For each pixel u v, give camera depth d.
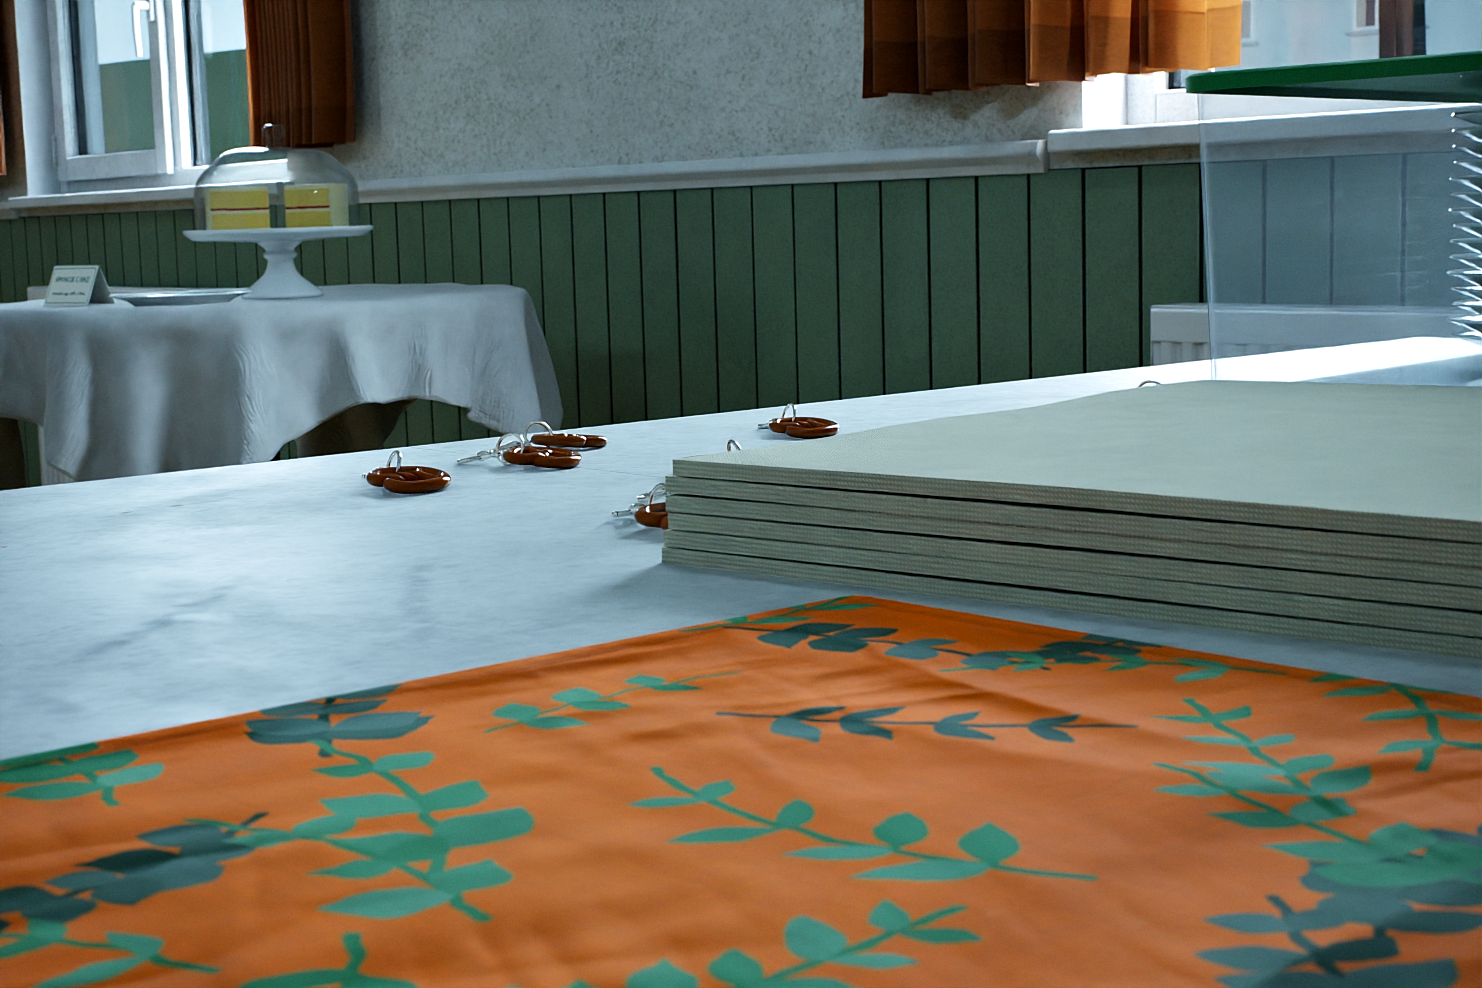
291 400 2.893
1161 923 0.318
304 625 0.580
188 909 0.336
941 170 3.046
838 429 1.034
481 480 0.895
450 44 3.994
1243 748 0.416
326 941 0.319
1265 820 0.369
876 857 0.353
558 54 3.739
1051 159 2.908
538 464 0.926
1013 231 2.965
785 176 3.298
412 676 0.511
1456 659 0.496
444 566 0.673
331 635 0.565
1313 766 0.403
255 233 3.185
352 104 4.198
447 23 3.994
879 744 0.427
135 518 0.807
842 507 0.618
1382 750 0.413
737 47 3.376
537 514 0.786
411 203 4.145
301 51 4.216
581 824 0.377
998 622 0.549
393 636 0.561
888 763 0.412
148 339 2.856
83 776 0.420
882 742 0.429
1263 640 0.524
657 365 3.608
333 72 4.200
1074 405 0.810
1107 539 0.560
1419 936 0.305
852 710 0.457
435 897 0.338
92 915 0.334
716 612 0.582
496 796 0.397
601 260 3.697
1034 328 2.955
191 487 0.900
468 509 0.806
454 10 3.972
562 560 0.678
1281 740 0.421
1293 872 0.340
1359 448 0.634
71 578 0.671
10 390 2.941
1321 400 0.789
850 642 0.529
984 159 2.968
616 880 0.344
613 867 0.351
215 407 2.871
